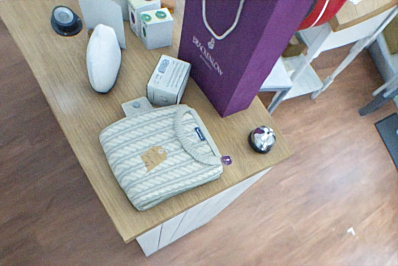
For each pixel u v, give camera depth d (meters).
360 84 1.833
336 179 1.700
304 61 1.060
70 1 0.458
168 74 0.445
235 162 0.534
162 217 0.498
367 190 1.777
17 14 0.433
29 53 0.438
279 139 0.562
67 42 0.456
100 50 0.364
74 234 1.311
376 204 1.797
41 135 1.270
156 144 0.445
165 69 0.444
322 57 1.743
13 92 1.226
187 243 1.444
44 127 1.273
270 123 0.558
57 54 0.451
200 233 1.461
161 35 0.466
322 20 0.633
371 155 1.811
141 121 0.441
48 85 0.448
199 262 1.456
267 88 0.931
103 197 0.474
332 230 1.674
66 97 0.457
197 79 0.504
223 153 0.529
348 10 0.824
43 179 1.275
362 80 1.842
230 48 0.356
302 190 1.624
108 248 1.350
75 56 0.460
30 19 0.439
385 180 1.841
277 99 1.064
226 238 1.495
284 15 0.271
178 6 0.516
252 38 0.306
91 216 1.332
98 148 0.472
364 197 1.765
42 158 1.273
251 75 0.397
